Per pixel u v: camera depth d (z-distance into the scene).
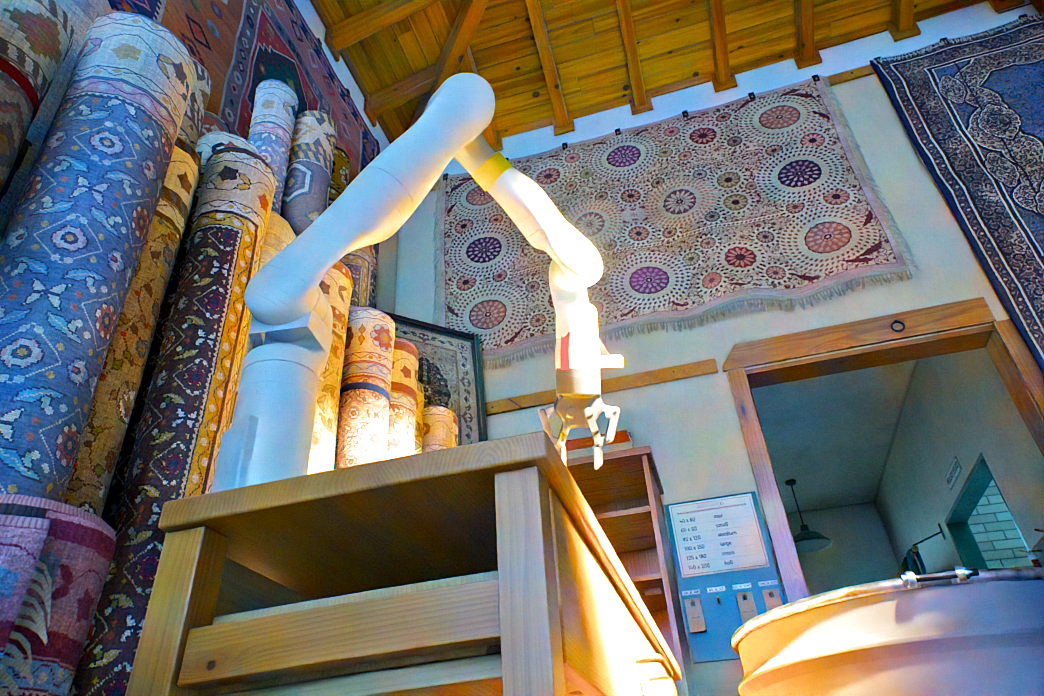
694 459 3.263
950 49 4.082
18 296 0.772
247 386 0.889
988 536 6.406
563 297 1.256
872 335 3.337
